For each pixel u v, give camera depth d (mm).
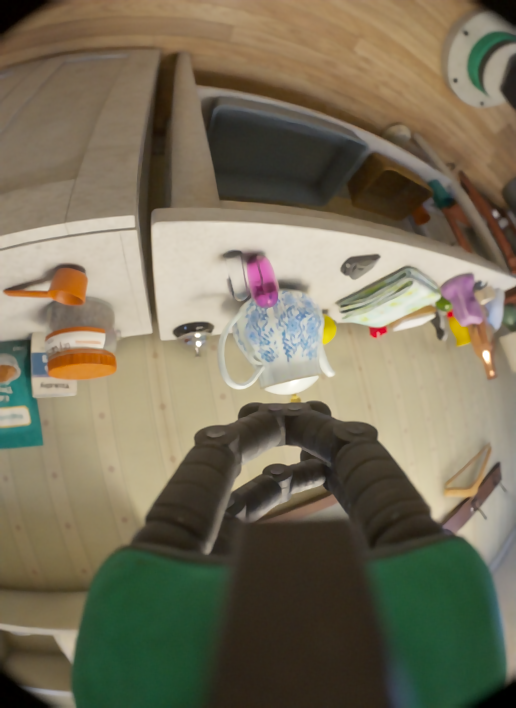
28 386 345
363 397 672
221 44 402
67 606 255
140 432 470
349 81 562
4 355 326
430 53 388
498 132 666
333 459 93
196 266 286
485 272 478
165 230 213
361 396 670
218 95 385
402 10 254
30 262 202
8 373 321
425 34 319
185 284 320
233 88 567
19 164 177
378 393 694
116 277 291
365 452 76
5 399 314
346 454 81
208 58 442
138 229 245
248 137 516
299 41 414
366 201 766
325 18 329
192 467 73
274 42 415
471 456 799
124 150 221
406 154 604
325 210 835
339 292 465
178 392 518
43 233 178
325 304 517
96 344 306
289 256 309
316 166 649
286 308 347
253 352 365
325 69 518
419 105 632
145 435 472
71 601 274
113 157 214
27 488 348
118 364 488
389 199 825
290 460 559
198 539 52
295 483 123
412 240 336
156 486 451
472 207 679
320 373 379
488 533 757
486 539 745
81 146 212
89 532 373
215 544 79
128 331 472
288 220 252
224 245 259
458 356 905
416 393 752
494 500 815
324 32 379
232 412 545
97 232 209
